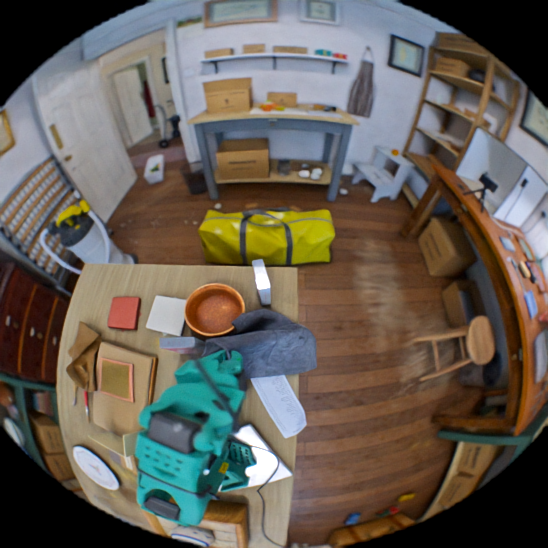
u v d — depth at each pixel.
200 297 0.394
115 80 1.460
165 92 2.024
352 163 1.912
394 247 1.482
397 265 1.388
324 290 1.283
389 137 1.529
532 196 0.429
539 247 0.508
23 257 0.596
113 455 0.173
